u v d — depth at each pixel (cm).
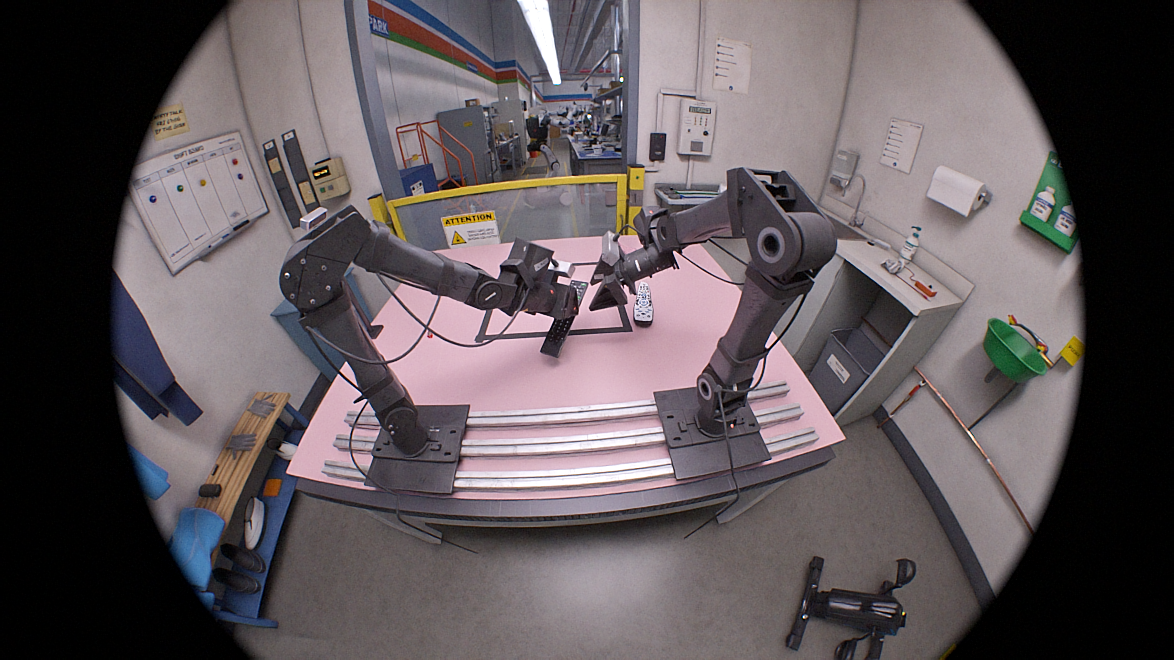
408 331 78.6
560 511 42.7
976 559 44.5
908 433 103.0
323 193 109.7
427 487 41.0
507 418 53.5
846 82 108.3
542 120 333.7
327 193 110.3
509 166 757.5
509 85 707.4
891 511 85.2
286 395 95.0
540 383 64.2
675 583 82.3
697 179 146.6
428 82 296.0
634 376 65.5
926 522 74.4
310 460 43.9
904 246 96.4
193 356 60.3
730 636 63.7
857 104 108.6
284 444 94.9
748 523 97.4
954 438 75.4
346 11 64.1
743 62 106.1
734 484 44.8
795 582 74.5
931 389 91.8
